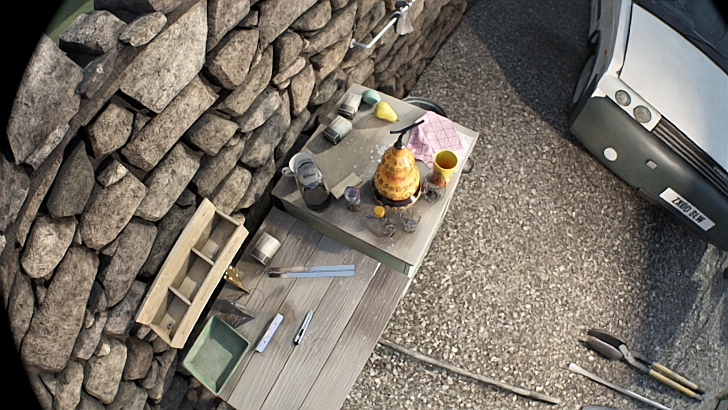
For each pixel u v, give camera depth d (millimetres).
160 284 844
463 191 2211
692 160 1434
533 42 2844
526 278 1997
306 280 1215
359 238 1195
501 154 2328
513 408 1702
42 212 486
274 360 1103
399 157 1031
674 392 1633
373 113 1398
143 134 697
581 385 1728
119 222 683
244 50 847
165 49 606
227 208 1150
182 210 952
